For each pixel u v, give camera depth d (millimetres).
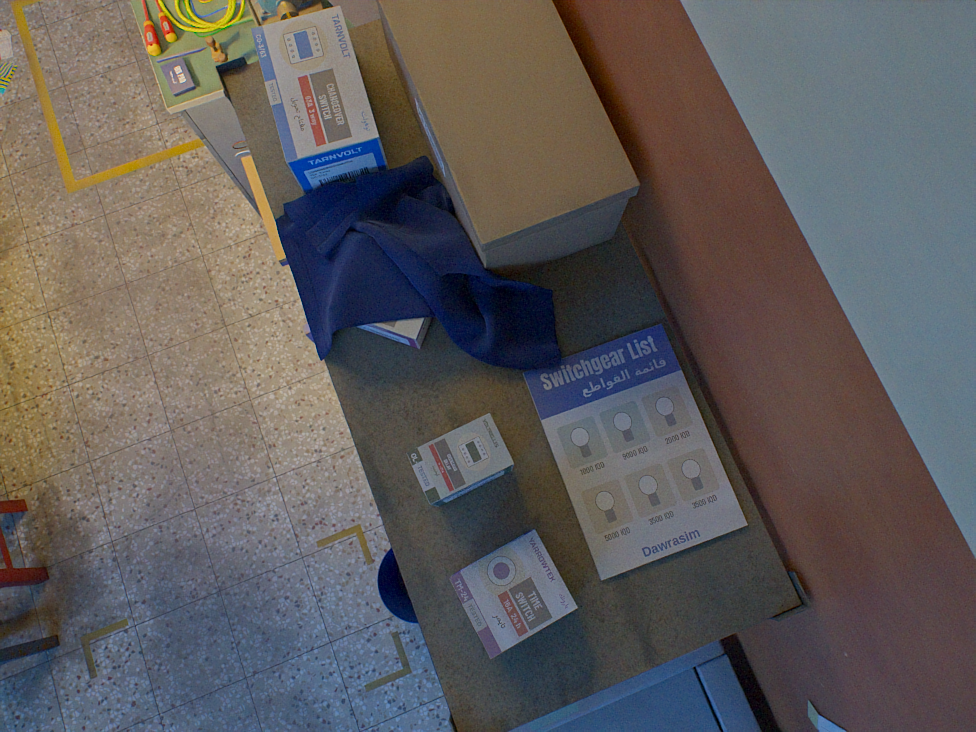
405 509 782
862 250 459
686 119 623
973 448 430
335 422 2605
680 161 666
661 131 681
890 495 537
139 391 2633
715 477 784
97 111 2879
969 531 464
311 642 2443
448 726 2385
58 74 2915
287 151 781
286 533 2521
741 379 719
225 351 2664
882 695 683
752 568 768
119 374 2647
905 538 540
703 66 563
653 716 1086
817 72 437
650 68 653
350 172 837
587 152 720
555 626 756
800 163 488
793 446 663
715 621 756
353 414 805
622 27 678
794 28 442
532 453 795
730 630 754
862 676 711
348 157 805
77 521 2534
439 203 852
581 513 777
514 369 816
